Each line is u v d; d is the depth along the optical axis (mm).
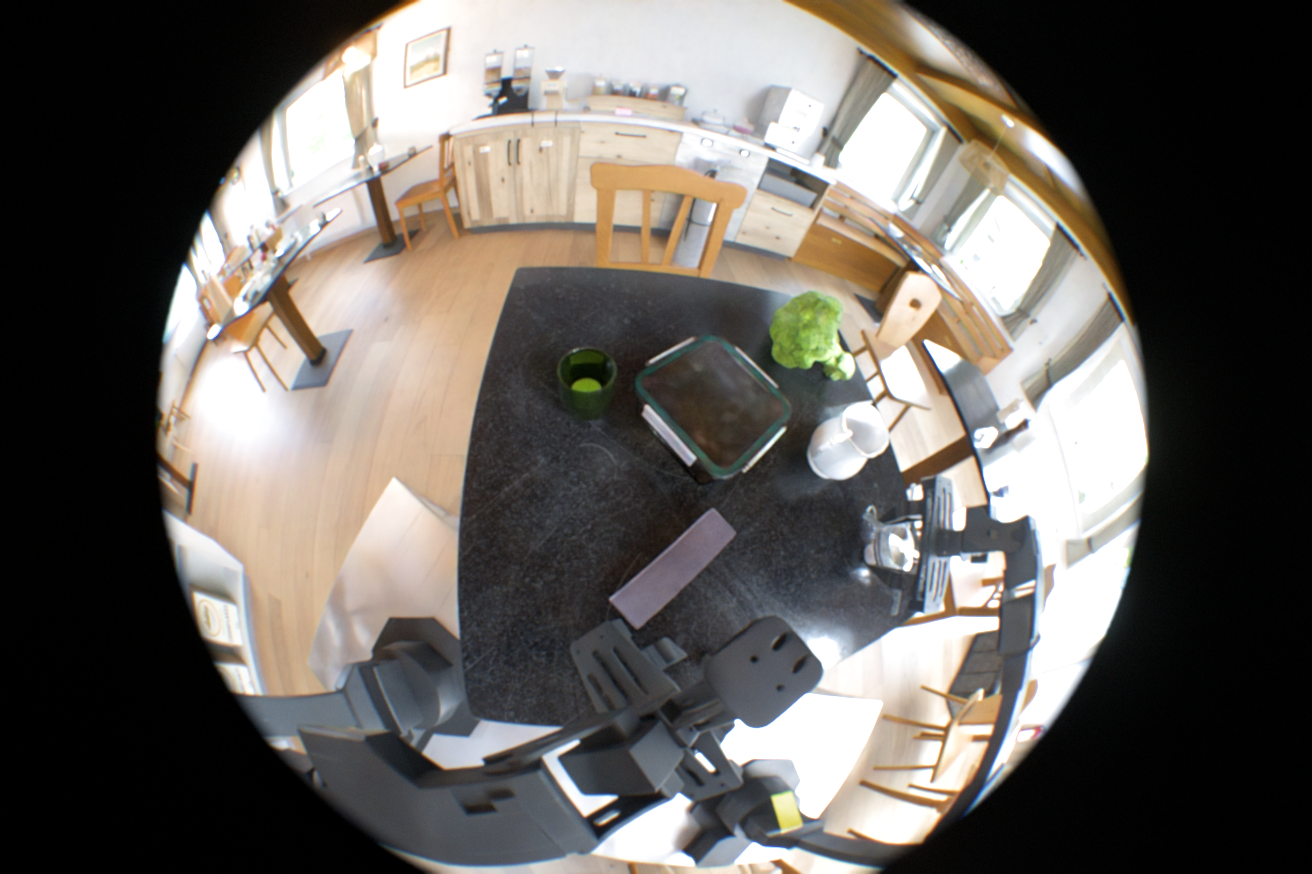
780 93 1077
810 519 370
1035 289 858
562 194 1573
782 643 112
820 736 304
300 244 496
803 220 1813
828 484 401
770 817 156
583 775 75
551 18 537
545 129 1135
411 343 1228
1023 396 1262
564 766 79
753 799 198
